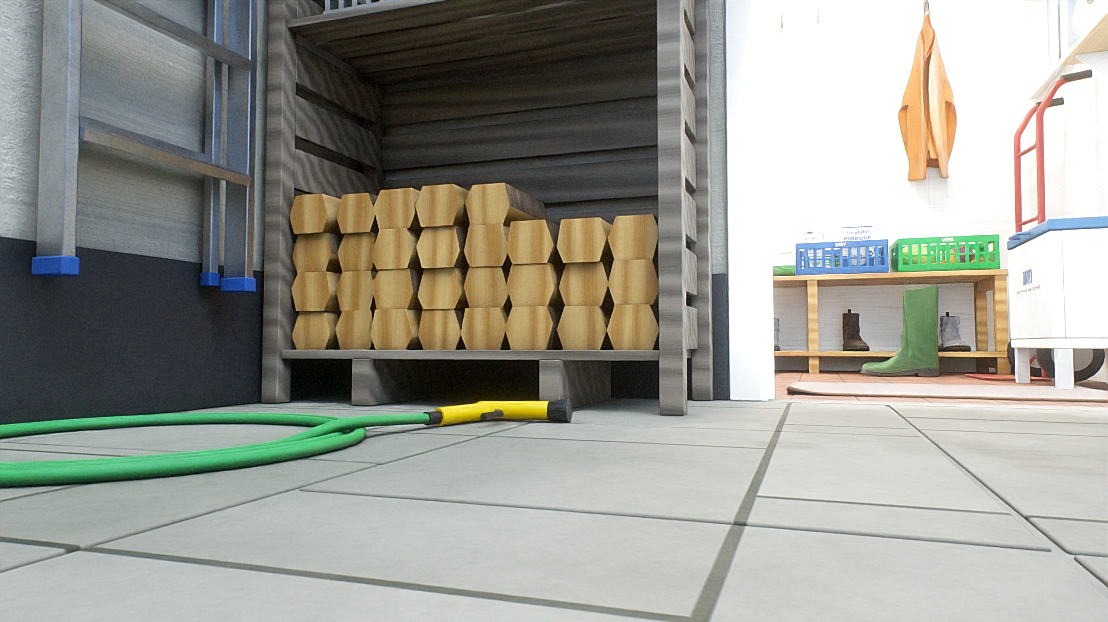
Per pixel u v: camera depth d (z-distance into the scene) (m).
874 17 3.714
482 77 1.966
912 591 0.387
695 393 1.685
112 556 0.454
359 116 1.950
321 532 0.508
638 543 0.478
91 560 0.446
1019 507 0.589
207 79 1.507
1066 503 0.605
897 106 3.657
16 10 1.177
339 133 1.850
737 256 1.704
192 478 0.716
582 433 1.066
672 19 1.364
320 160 1.776
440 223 1.539
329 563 0.436
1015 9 3.510
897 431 1.096
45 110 1.155
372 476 0.720
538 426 1.158
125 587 0.396
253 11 1.522
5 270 1.140
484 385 1.905
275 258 1.639
